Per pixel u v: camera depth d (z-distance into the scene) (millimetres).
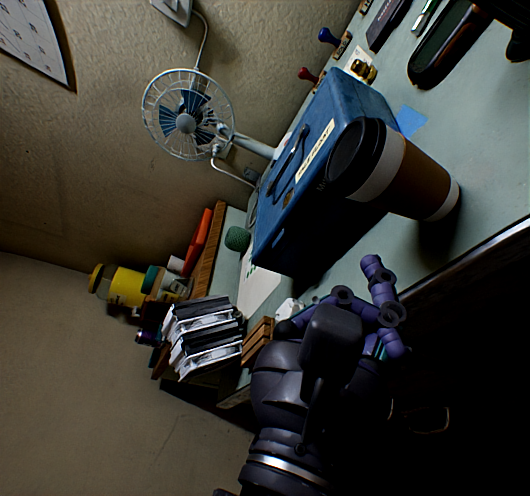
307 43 743
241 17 710
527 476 798
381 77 458
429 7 383
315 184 347
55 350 1412
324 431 105
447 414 625
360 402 111
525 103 233
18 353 1356
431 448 981
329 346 70
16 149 1051
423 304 284
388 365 132
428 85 343
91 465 1267
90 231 1375
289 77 811
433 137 309
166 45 765
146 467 1331
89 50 792
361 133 218
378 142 214
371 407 113
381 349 134
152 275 946
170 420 1469
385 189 232
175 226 1312
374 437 113
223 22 719
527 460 799
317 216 384
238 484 1447
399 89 399
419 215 258
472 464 878
